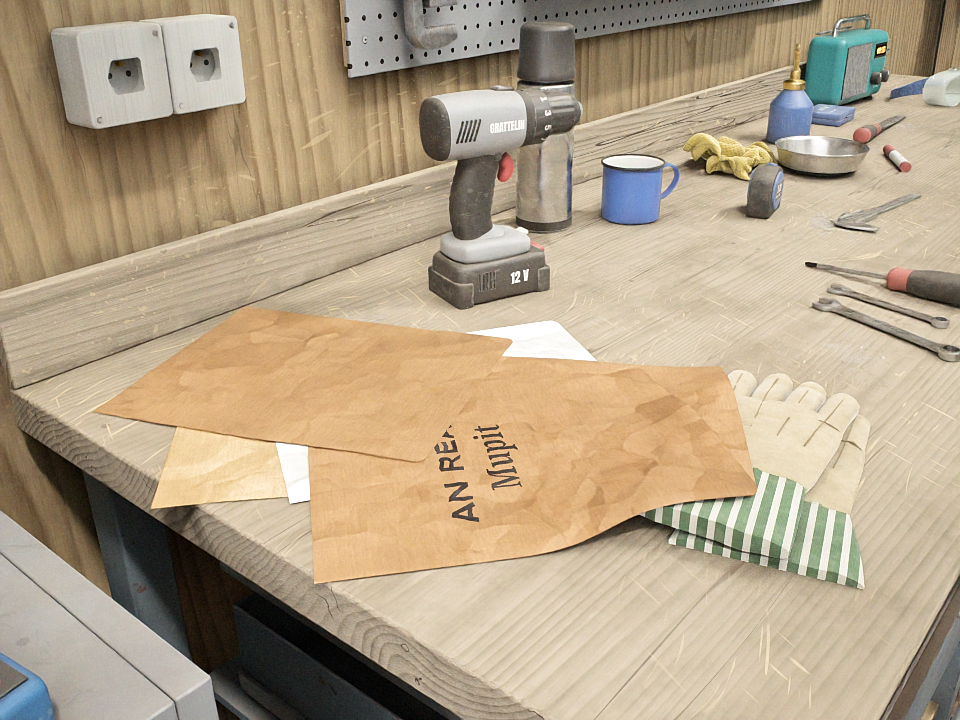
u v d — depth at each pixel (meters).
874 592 0.571
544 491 0.672
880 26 2.467
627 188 1.243
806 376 0.842
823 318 0.964
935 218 1.281
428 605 0.566
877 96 2.166
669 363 0.871
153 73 0.843
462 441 0.734
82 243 0.884
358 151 1.129
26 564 0.606
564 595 0.573
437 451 0.720
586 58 1.449
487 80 1.280
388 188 1.135
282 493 0.677
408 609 0.563
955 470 0.696
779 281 1.064
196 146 0.952
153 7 0.875
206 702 0.516
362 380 0.834
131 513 0.884
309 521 0.647
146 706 0.494
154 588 0.930
